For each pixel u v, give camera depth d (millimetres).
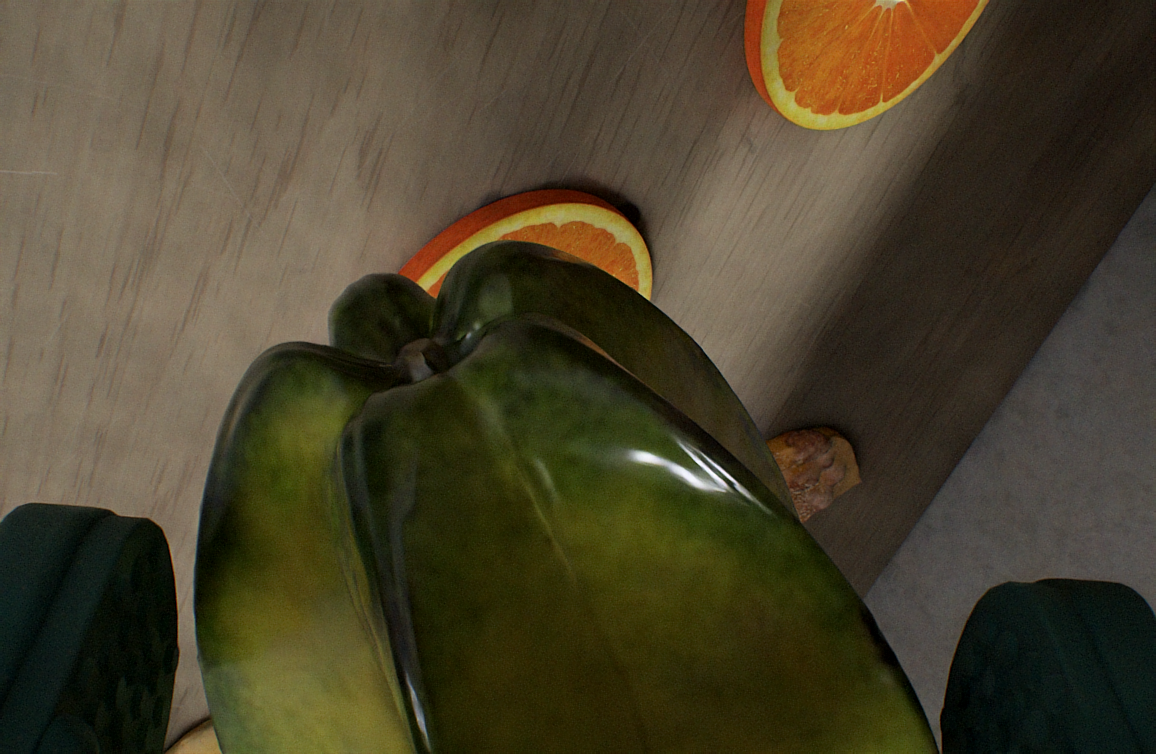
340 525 102
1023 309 436
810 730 110
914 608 520
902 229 355
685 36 256
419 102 228
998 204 378
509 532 99
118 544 97
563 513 101
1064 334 469
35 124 188
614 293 120
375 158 230
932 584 514
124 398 231
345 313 112
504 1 224
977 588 499
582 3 235
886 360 400
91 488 240
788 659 106
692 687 108
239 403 108
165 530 259
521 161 252
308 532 106
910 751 111
